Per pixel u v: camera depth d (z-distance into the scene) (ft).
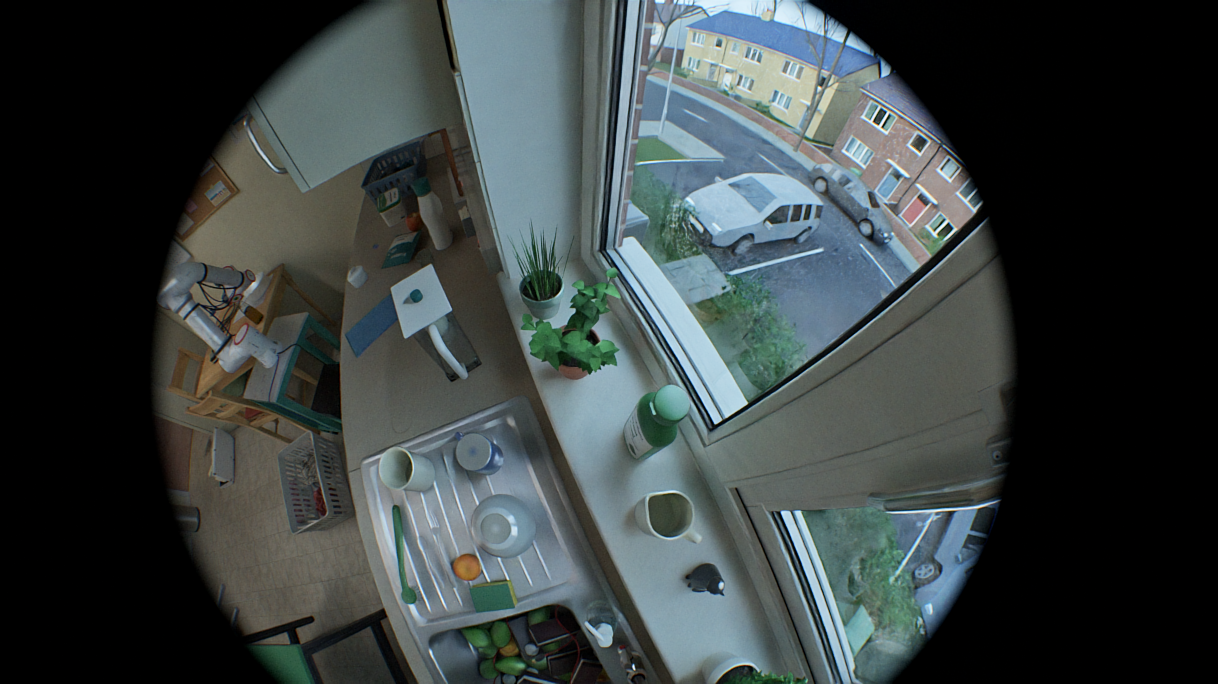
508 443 2.146
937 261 0.269
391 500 1.900
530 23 0.660
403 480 1.907
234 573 3.103
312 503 4.179
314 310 5.546
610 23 0.630
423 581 1.664
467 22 0.573
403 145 3.715
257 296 3.510
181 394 2.534
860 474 0.595
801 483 0.869
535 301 1.752
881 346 0.430
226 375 2.929
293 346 3.048
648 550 1.410
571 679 1.578
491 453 1.811
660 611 1.255
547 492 1.987
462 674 1.493
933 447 0.359
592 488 1.555
